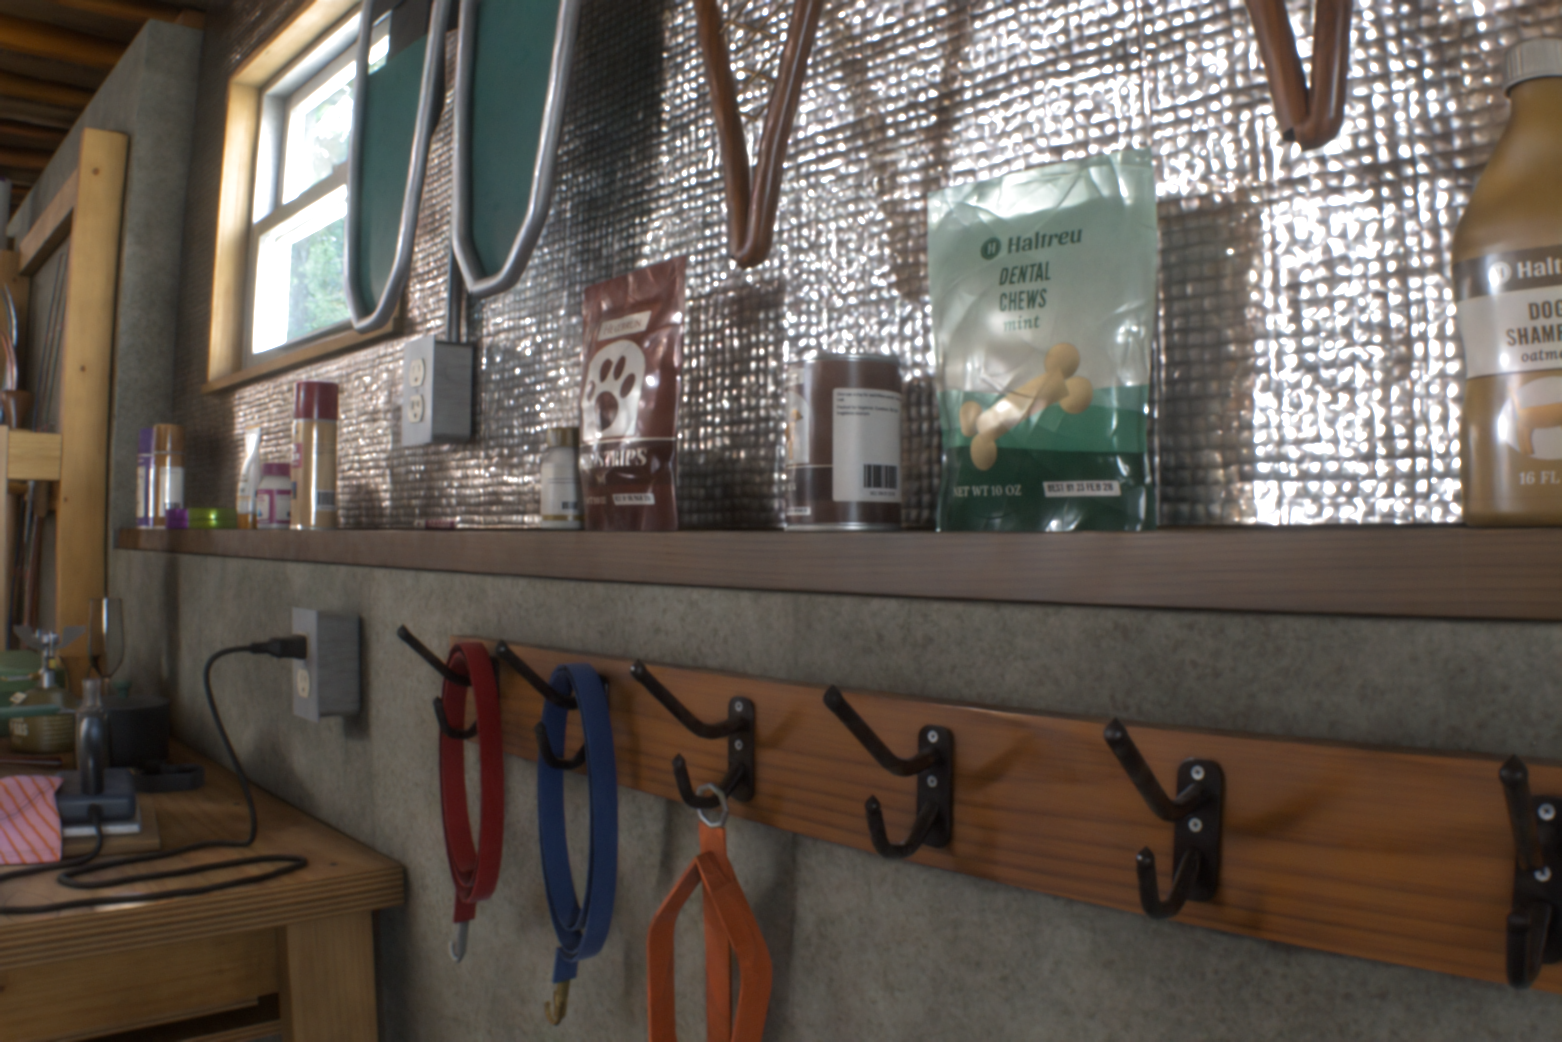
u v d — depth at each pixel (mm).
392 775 1094
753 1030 651
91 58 2304
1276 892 456
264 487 1450
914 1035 620
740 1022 643
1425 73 533
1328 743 450
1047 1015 557
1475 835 397
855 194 827
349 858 1078
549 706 802
